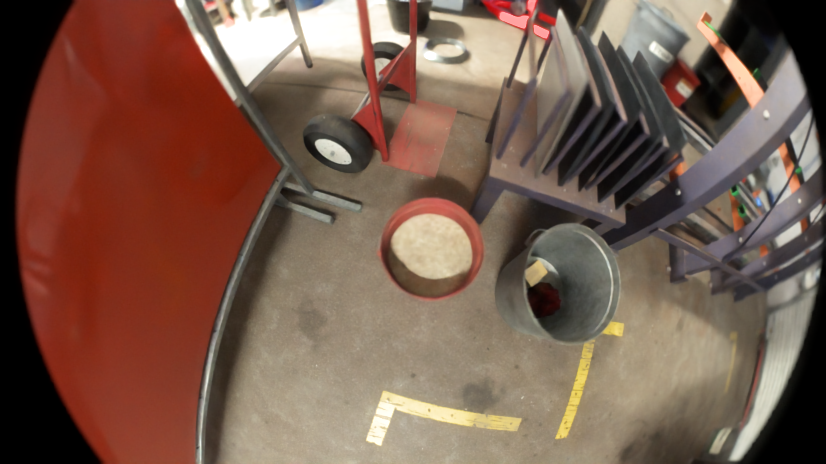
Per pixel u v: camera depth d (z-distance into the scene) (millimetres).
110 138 141
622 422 502
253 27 1556
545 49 524
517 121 451
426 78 1130
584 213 553
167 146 264
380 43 863
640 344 635
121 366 142
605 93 324
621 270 762
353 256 778
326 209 841
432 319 707
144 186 232
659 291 717
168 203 294
